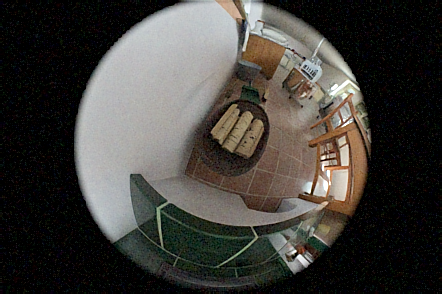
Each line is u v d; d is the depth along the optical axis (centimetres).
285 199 39.9
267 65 51.8
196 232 6.2
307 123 64.3
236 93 66.1
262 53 35.4
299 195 39.9
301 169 49.0
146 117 12.0
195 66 17.6
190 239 5.3
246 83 72.2
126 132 6.7
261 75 83.9
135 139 10.1
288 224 6.5
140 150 12.4
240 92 66.8
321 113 49.9
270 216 17.7
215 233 6.9
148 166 16.4
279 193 44.9
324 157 51.2
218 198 32.2
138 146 11.5
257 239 5.3
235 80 73.0
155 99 12.3
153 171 19.1
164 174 26.4
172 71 11.2
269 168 50.5
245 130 44.7
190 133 42.3
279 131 57.7
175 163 34.9
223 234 6.9
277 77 92.1
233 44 21.9
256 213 21.6
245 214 20.7
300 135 58.2
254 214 20.8
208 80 33.1
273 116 61.2
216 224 9.8
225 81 59.3
